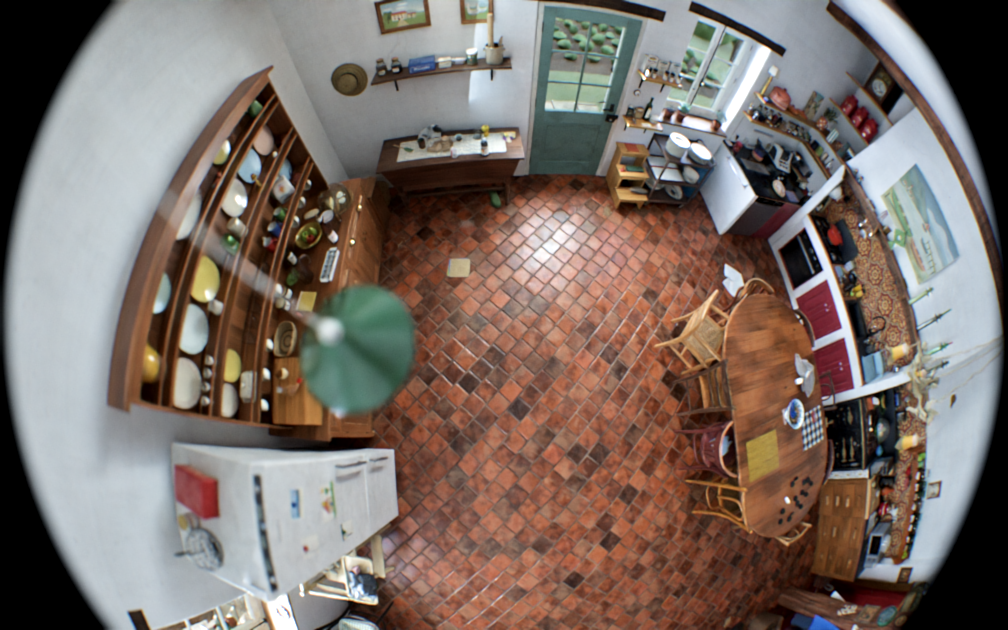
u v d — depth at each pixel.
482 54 2.037
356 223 2.418
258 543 0.708
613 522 2.292
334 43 1.644
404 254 3.164
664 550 2.161
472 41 1.904
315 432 1.699
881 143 1.041
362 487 1.733
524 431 2.587
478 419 2.618
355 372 0.637
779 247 3.169
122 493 0.398
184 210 0.840
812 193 2.642
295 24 1.329
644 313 2.962
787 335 2.091
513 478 2.447
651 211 3.416
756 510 1.597
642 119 2.653
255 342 1.524
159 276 0.727
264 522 0.785
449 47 1.936
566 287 3.052
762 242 3.363
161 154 0.713
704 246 3.273
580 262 3.145
